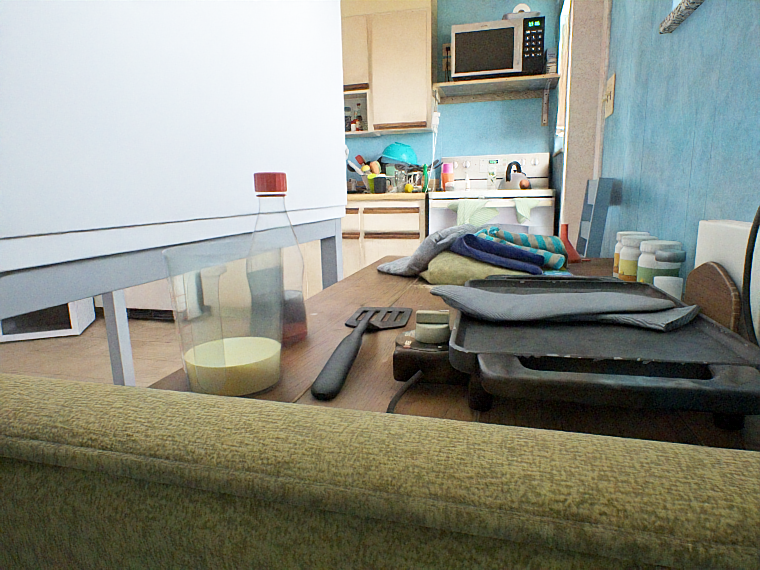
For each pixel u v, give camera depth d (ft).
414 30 10.525
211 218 2.604
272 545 0.323
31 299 1.689
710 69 2.493
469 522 0.286
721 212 2.318
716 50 2.426
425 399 1.370
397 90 10.857
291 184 3.453
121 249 2.022
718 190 2.358
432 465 0.310
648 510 0.270
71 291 1.839
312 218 3.868
